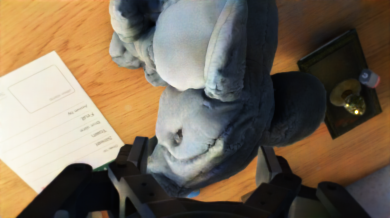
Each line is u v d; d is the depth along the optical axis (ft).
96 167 2.103
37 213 0.550
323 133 2.381
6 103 1.768
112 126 1.982
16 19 1.577
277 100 1.380
